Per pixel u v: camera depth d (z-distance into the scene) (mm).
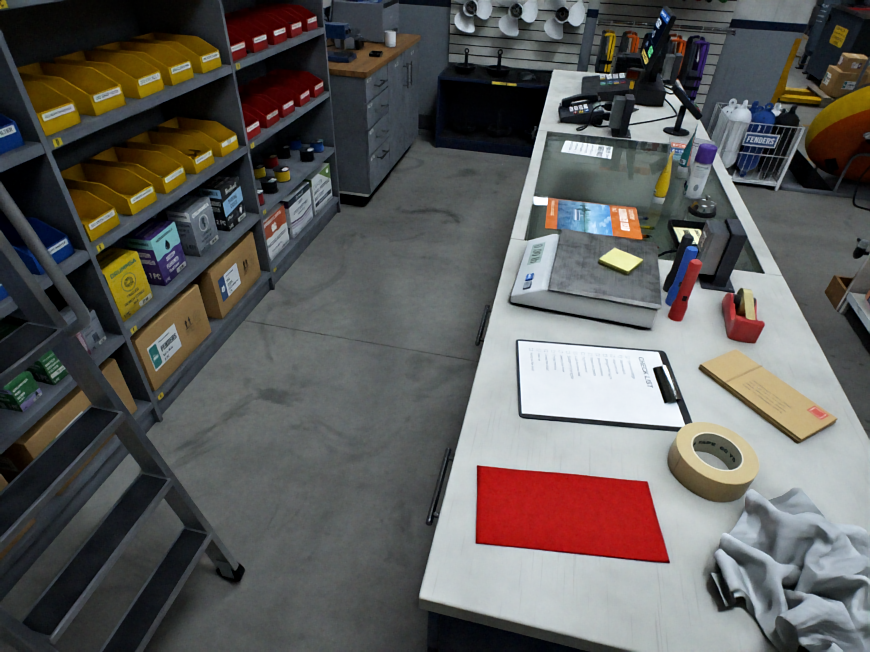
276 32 2573
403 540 1796
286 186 2918
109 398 1215
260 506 1879
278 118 2727
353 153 3544
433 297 2931
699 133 2331
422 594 719
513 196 4016
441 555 764
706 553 780
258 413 2221
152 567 1694
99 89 1746
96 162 1993
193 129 2424
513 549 775
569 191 2414
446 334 2678
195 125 2409
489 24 4489
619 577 747
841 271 3304
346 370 2445
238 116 2363
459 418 2237
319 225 3440
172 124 2390
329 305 2839
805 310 2955
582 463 901
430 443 2127
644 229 2258
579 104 2461
